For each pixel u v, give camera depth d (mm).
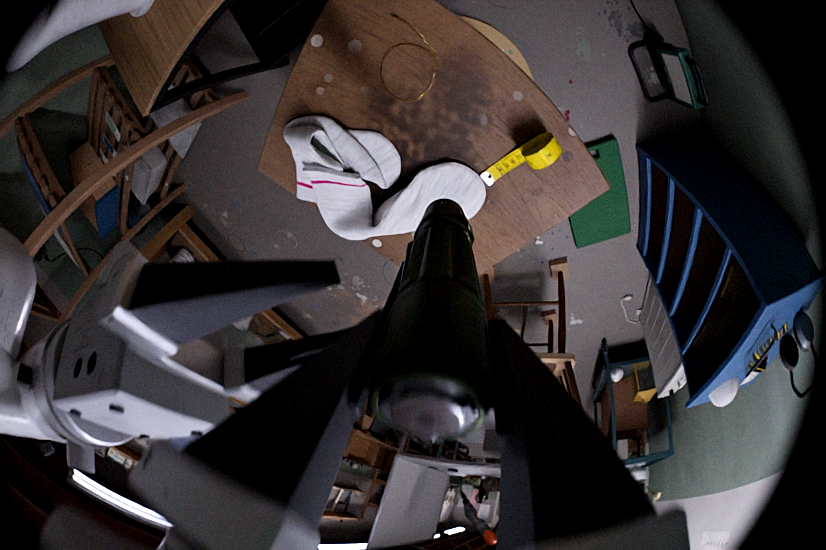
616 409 1199
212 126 1002
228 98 767
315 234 1402
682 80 228
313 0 415
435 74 228
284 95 285
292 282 64
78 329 58
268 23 445
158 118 732
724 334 328
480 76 216
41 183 219
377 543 1762
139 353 58
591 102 551
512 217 336
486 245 386
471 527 4718
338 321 2057
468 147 285
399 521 2095
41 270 667
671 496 519
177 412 66
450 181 317
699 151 349
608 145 603
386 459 3013
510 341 56
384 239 438
